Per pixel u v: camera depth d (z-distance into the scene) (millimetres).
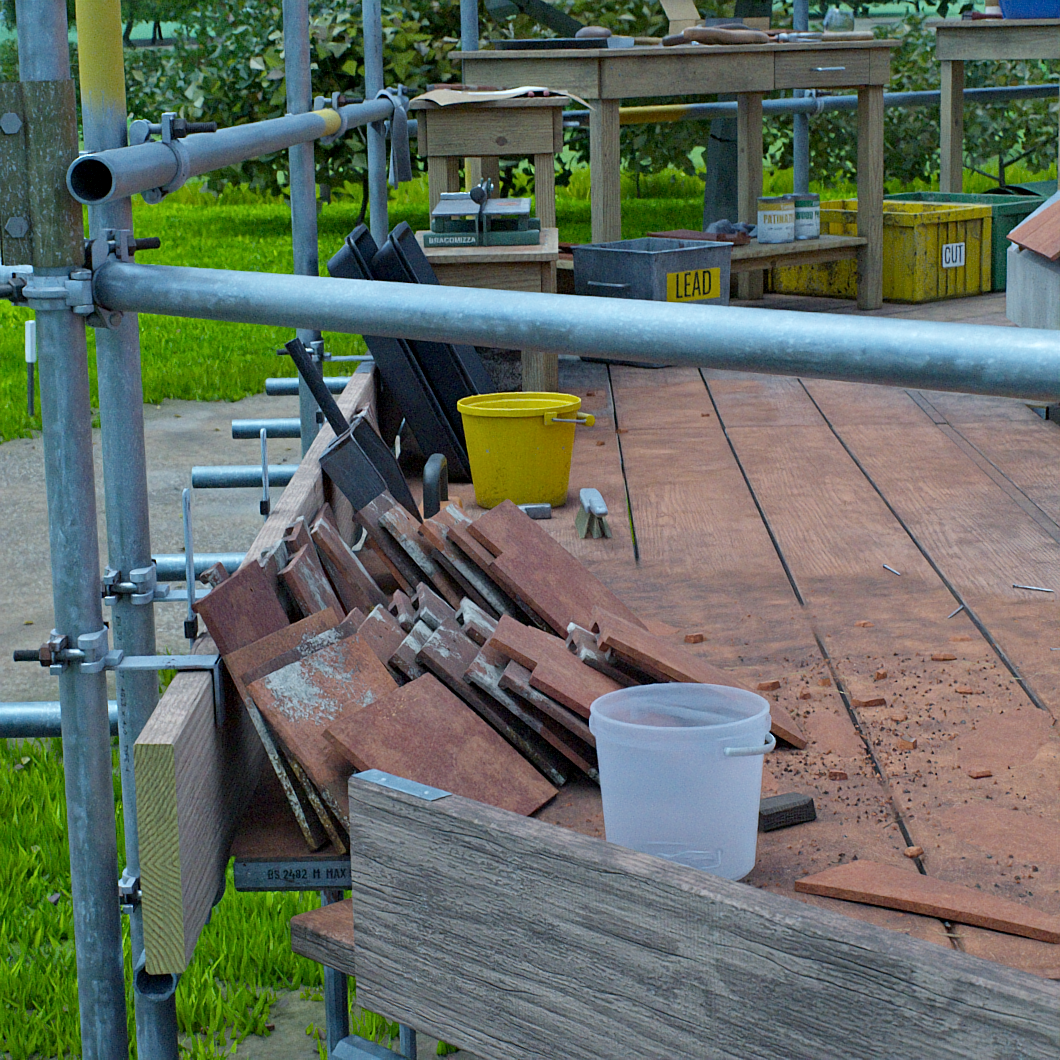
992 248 7765
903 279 7526
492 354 5325
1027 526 4131
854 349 1746
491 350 5322
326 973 5052
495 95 5728
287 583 2901
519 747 2696
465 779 2545
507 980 2126
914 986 1788
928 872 2406
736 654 3276
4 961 9024
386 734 2521
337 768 2484
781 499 4436
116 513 2759
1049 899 2304
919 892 2290
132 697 2801
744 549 3996
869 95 7274
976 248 7684
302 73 4682
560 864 2052
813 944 1855
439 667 2691
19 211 2390
